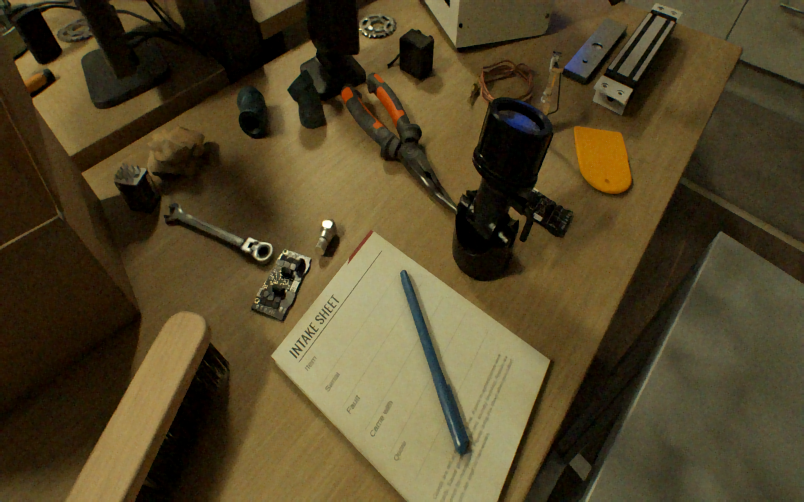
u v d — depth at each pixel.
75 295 0.312
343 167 0.475
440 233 0.418
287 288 0.378
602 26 0.641
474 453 0.292
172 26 0.653
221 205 0.442
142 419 0.262
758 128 1.706
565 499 0.378
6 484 0.290
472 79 0.578
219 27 0.554
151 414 0.263
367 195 0.449
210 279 0.388
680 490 0.304
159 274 0.391
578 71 0.568
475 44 0.610
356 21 0.515
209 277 0.389
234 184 0.461
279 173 0.471
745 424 0.331
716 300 0.396
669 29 0.585
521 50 0.622
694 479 0.308
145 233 0.421
